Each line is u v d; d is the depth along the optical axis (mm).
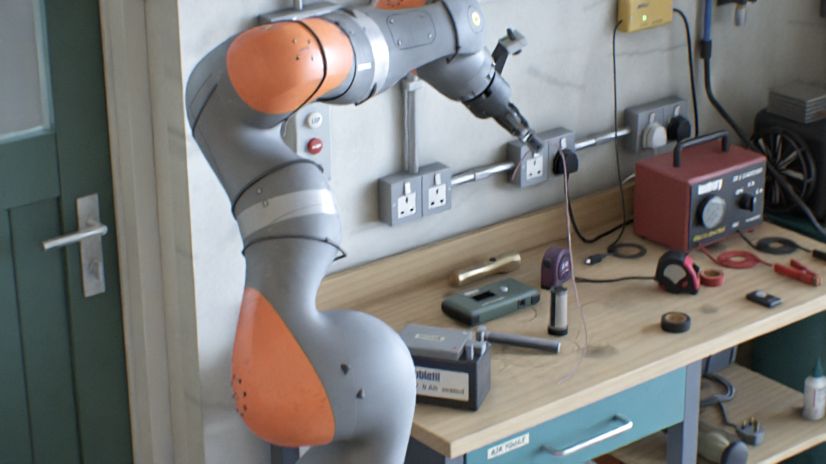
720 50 4005
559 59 3711
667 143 3921
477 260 3681
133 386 3478
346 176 3453
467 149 3624
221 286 3344
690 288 3541
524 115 3694
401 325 3434
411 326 3180
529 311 3486
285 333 2398
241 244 3345
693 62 3962
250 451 3498
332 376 2386
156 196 3334
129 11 3190
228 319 3375
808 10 4151
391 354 2433
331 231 2478
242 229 2493
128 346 3445
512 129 2985
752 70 4090
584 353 3255
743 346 4354
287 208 2457
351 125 3425
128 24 3196
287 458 3480
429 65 2828
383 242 3557
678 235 3710
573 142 3743
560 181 3812
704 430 3652
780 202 3979
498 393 3177
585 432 3244
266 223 2459
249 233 2478
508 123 2947
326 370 2386
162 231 3353
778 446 3657
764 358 4117
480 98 2915
